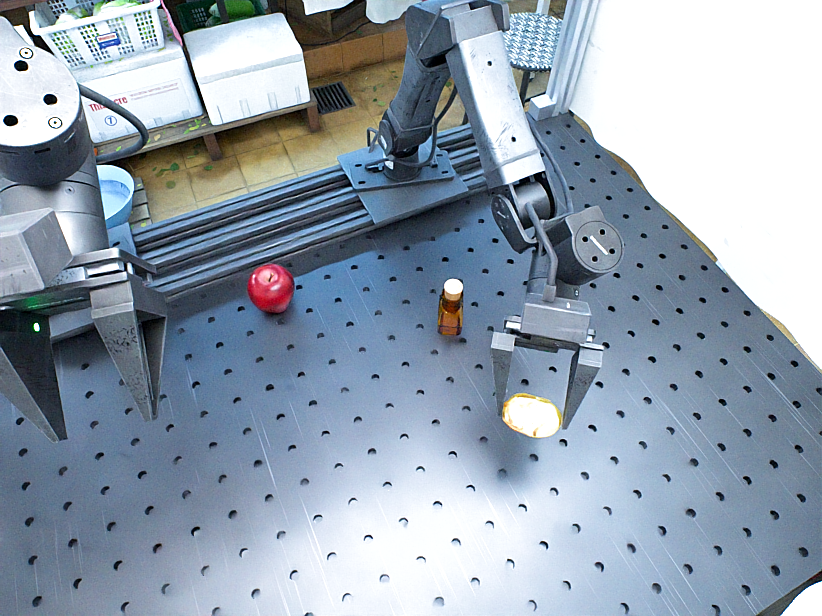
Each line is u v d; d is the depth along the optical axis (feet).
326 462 2.583
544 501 2.485
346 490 2.511
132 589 2.277
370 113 8.047
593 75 3.701
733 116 2.832
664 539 2.392
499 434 2.661
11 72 0.954
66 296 1.158
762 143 2.743
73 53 6.113
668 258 3.264
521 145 2.175
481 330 2.986
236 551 2.364
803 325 2.887
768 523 2.426
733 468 2.565
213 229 3.383
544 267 2.160
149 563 2.334
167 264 3.177
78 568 2.320
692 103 3.019
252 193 3.416
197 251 3.178
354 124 7.908
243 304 3.077
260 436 2.652
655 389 2.792
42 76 0.973
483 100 2.127
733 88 2.767
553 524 2.429
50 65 0.982
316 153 7.567
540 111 3.891
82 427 2.672
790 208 2.695
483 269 3.223
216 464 2.575
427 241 3.332
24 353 1.173
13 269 0.892
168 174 7.340
